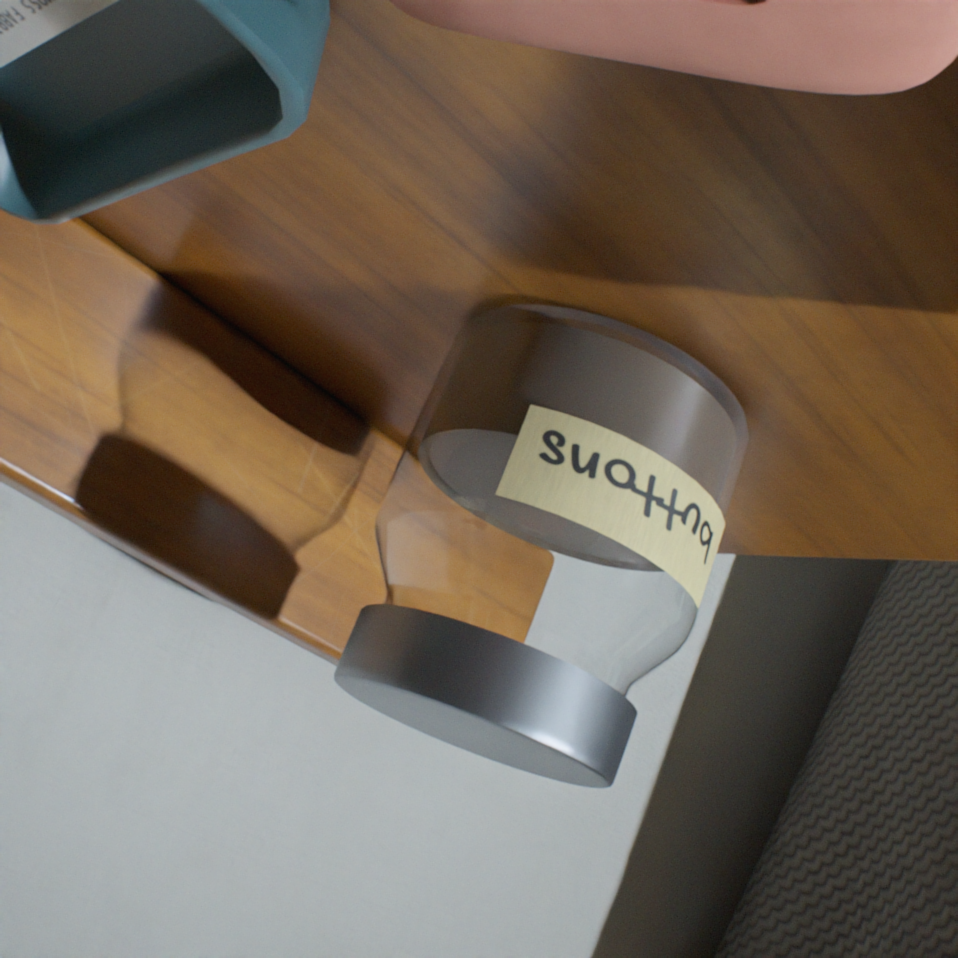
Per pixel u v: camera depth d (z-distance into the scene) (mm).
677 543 190
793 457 221
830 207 148
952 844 321
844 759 375
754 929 370
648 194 162
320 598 279
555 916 353
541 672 179
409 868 315
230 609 274
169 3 153
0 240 228
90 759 254
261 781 284
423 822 319
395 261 209
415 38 149
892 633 387
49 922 245
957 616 365
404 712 205
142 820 262
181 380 256
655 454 189
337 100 169
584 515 182
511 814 341
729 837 415
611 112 148
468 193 179
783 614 439
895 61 90
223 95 160
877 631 396
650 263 178
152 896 263
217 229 224
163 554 252
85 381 240
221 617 279
